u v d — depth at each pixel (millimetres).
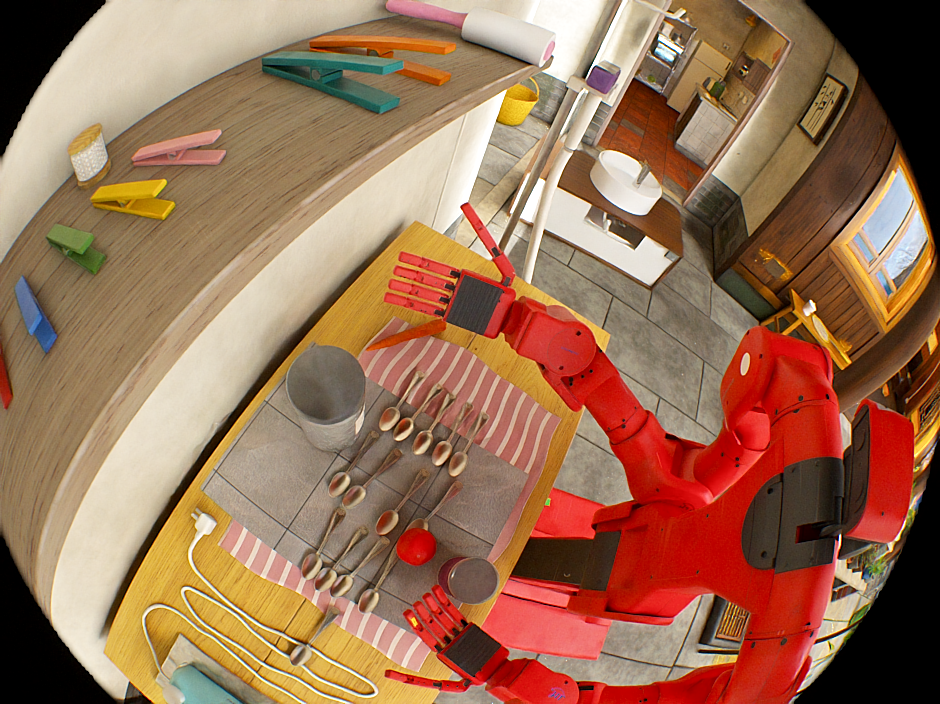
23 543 57
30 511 71
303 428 572
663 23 3736
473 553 608
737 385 430
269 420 638
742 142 2180
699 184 2692
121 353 125
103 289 135
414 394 730
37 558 60
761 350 374
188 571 469
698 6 3328
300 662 441
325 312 850
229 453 591
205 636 416
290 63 237
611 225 2372
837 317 1922
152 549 462
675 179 3194
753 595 233
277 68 250
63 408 104
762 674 151
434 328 779
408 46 259
